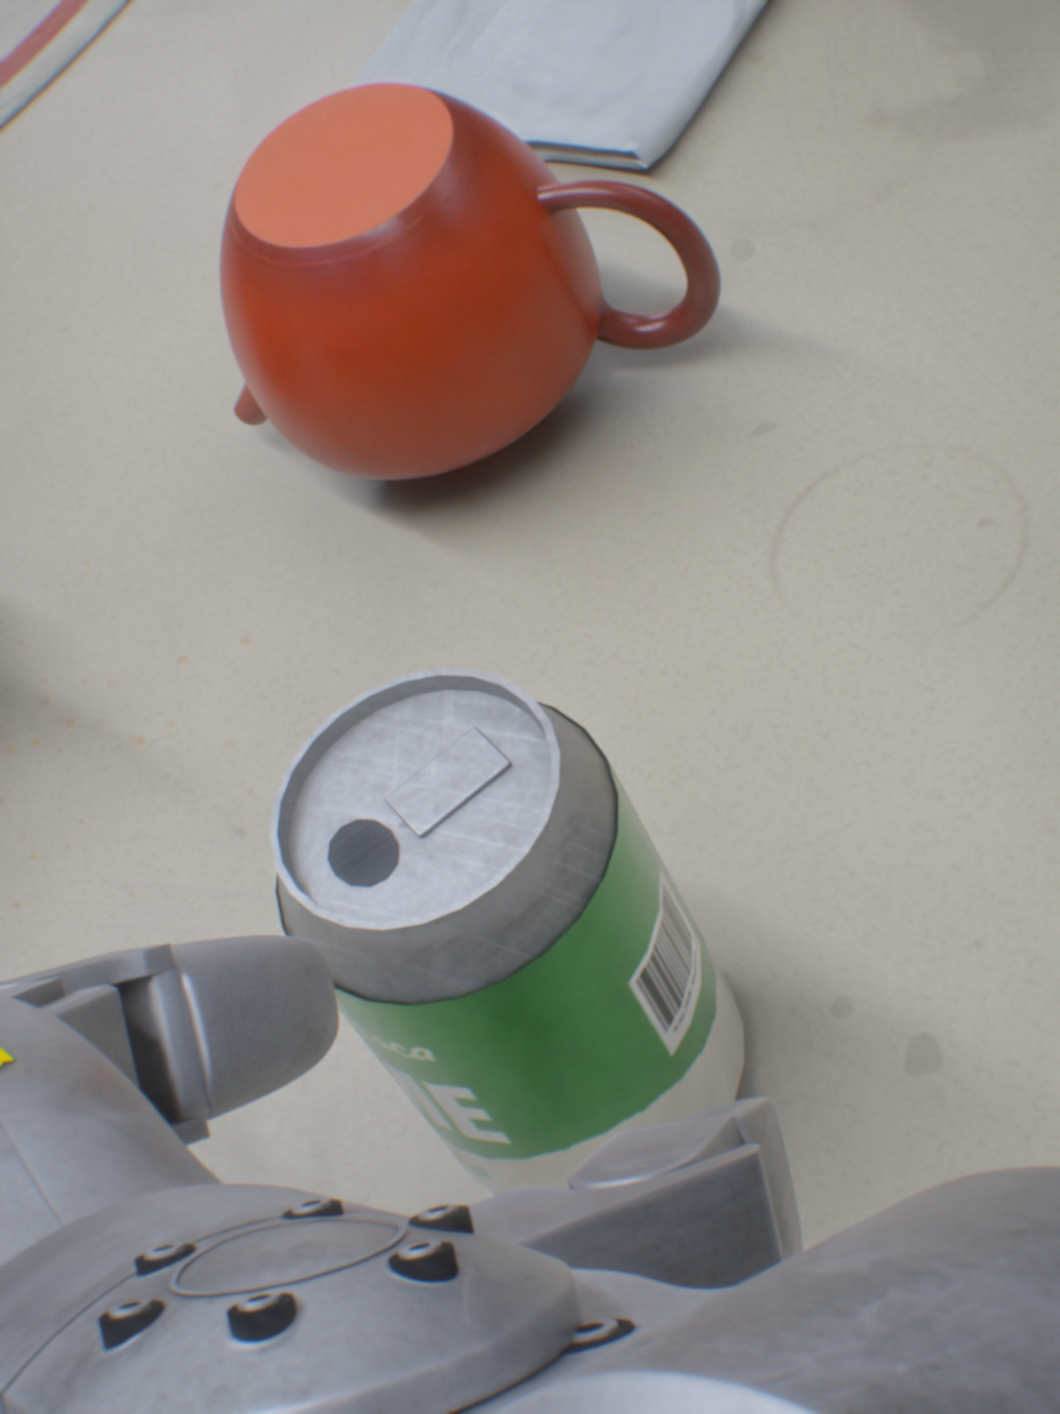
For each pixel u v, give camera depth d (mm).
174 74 792
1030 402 589
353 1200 517
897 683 552
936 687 547
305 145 595
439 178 572
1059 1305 121
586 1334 154
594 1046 440
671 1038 457
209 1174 216
